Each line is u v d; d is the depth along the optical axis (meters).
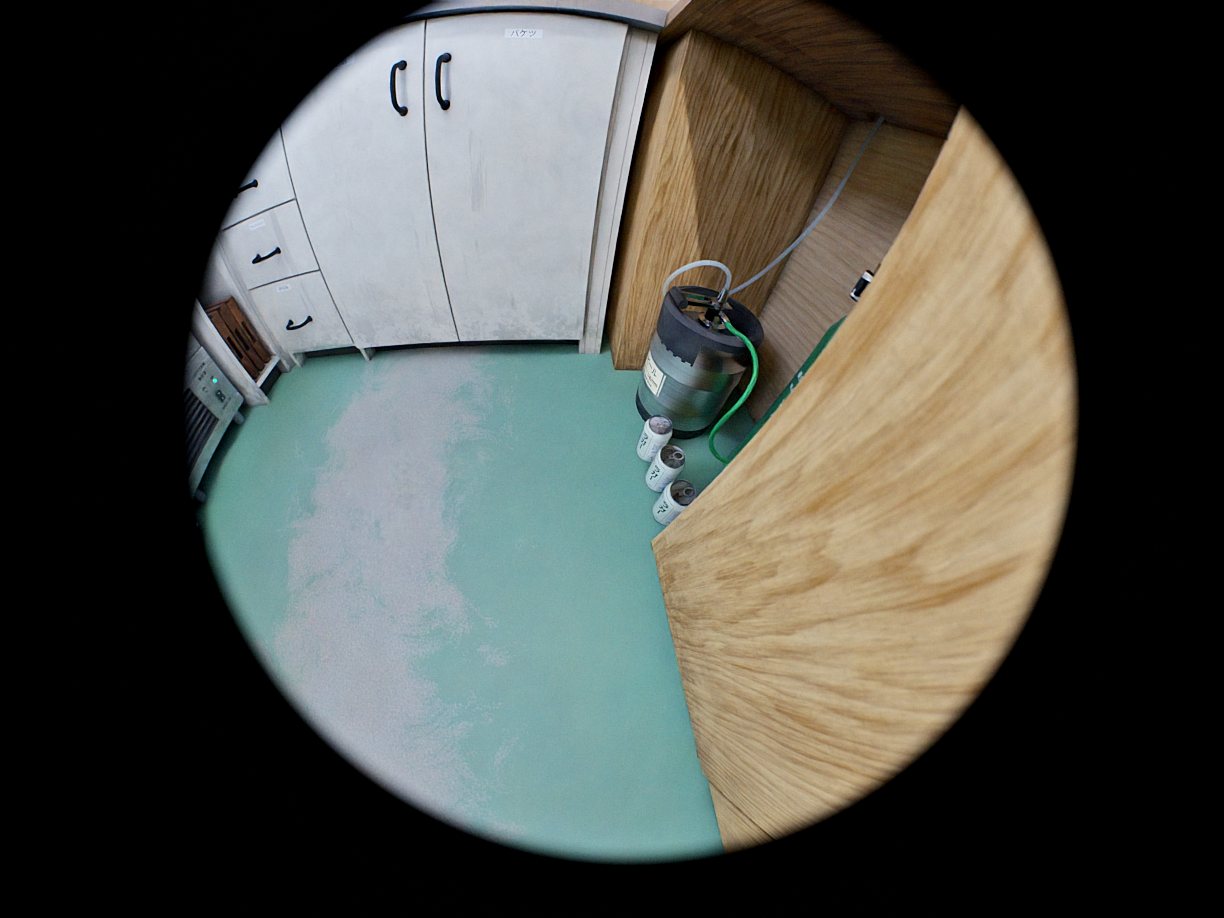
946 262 0.065
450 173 0.388
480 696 0.291
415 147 0.319
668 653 0.404
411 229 0.447
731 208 0.515
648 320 0.737
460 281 0.585
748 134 0.381
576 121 0.372
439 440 0.590
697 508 0.310
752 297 0.724
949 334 0.071
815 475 0.152
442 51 0.192
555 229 0.548
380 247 0.447
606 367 0.865
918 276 0.080
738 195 0.491
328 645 0.238
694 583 0.310
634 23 0.225
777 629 0.165
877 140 0.291
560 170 0.447
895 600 0.086
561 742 0.268
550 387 0.768
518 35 0.211
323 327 0.525
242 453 0.355
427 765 0.172
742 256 0.617
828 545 0.136
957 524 0.065
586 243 0.591
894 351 0.099
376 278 0.498
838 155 0.394
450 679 0.295
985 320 0.054
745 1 0.117
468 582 0.418
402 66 0.180
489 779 0.191
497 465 0.588
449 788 0.155
